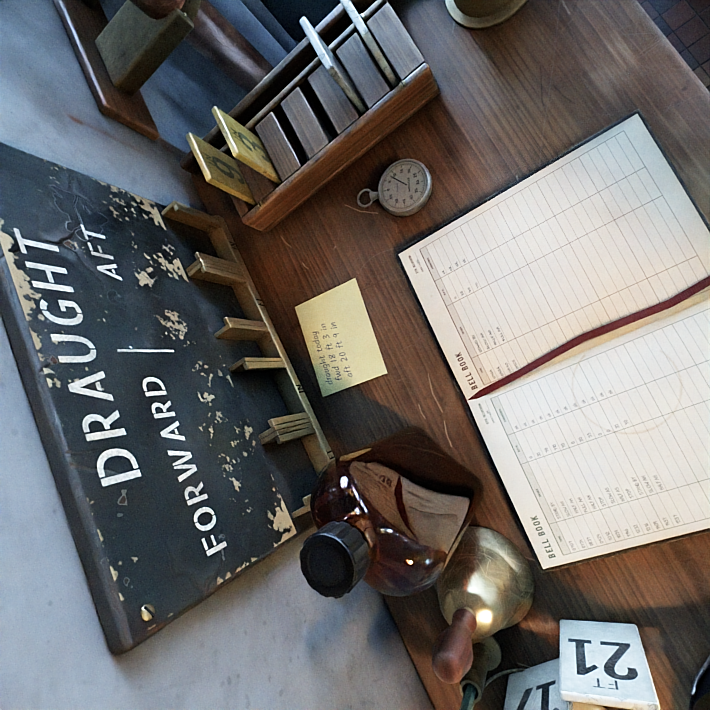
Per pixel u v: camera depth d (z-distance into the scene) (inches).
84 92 17.65
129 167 17.63
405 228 16.57
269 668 11.65
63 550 9.08
